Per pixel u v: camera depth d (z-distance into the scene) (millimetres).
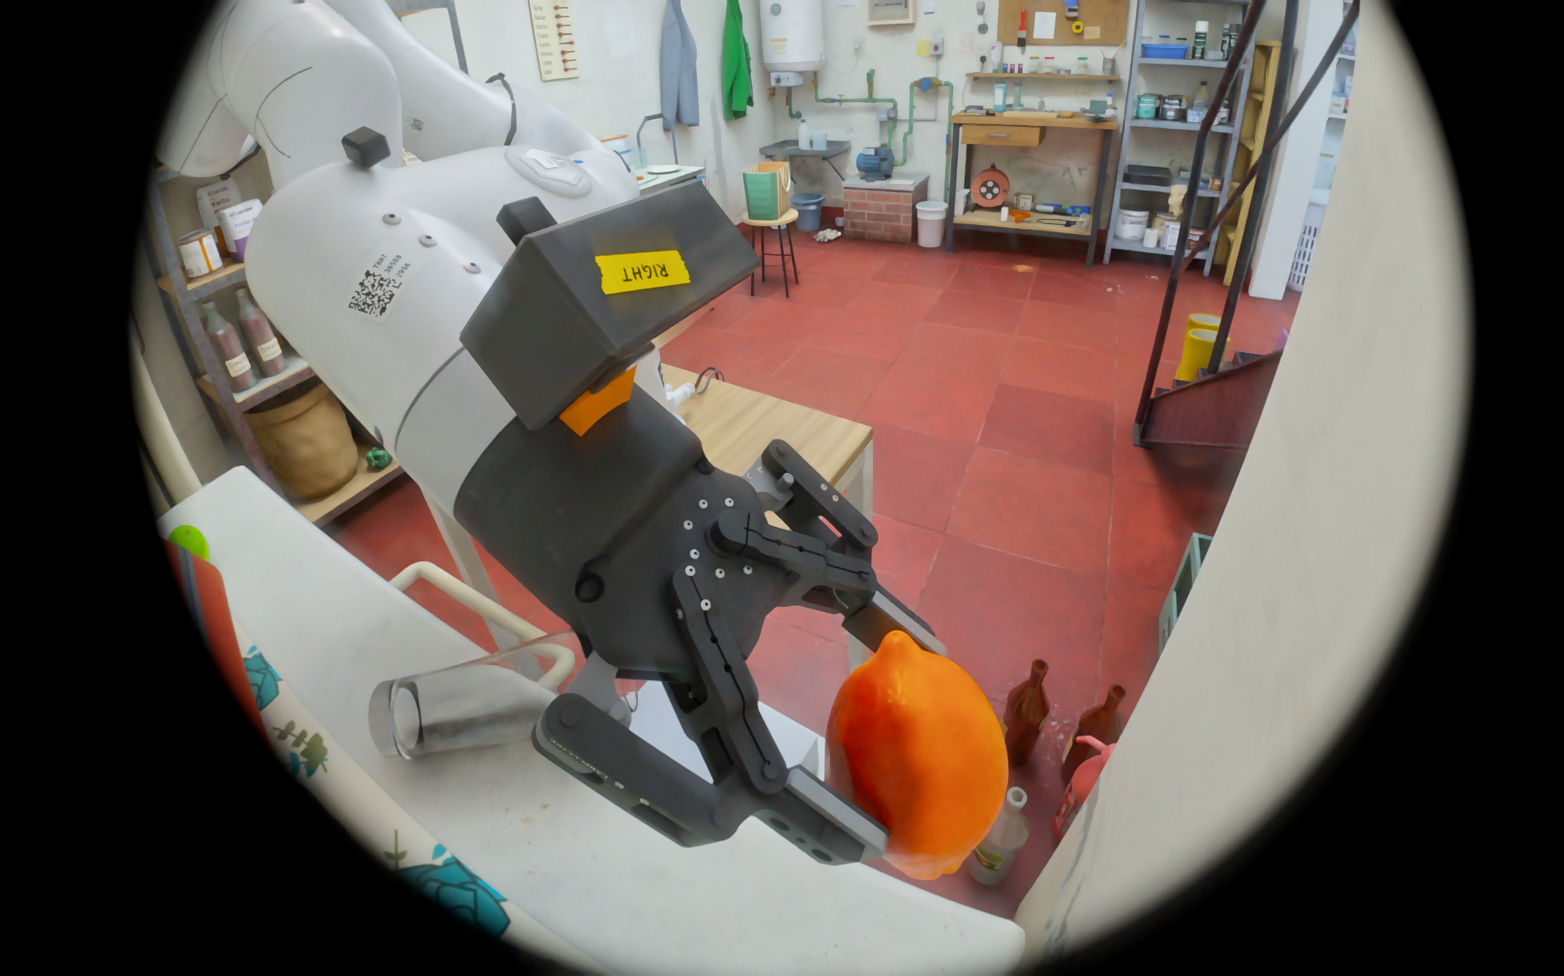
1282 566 271
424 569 551
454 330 177
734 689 162
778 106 4461
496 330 134
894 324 2914
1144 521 1654
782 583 202
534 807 341
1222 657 323
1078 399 2243
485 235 220
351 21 404
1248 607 304
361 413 178
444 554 1661
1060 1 3326
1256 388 897
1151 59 2969
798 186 4676
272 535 562
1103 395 2257
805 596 223
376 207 190
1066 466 1901
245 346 1695
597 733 141
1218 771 271
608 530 165
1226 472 1807
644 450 179
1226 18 2980
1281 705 226
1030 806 1011
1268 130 902
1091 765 871
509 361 136
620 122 3094
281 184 262
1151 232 3351
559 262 120
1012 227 3582
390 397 171
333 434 1733
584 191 268
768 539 203
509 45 2410
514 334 131
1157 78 3282
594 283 124
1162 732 399
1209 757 292
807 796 155
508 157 252
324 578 513
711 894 298
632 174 607
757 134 4349
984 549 1610
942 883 905
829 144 4380
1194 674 366
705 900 294
